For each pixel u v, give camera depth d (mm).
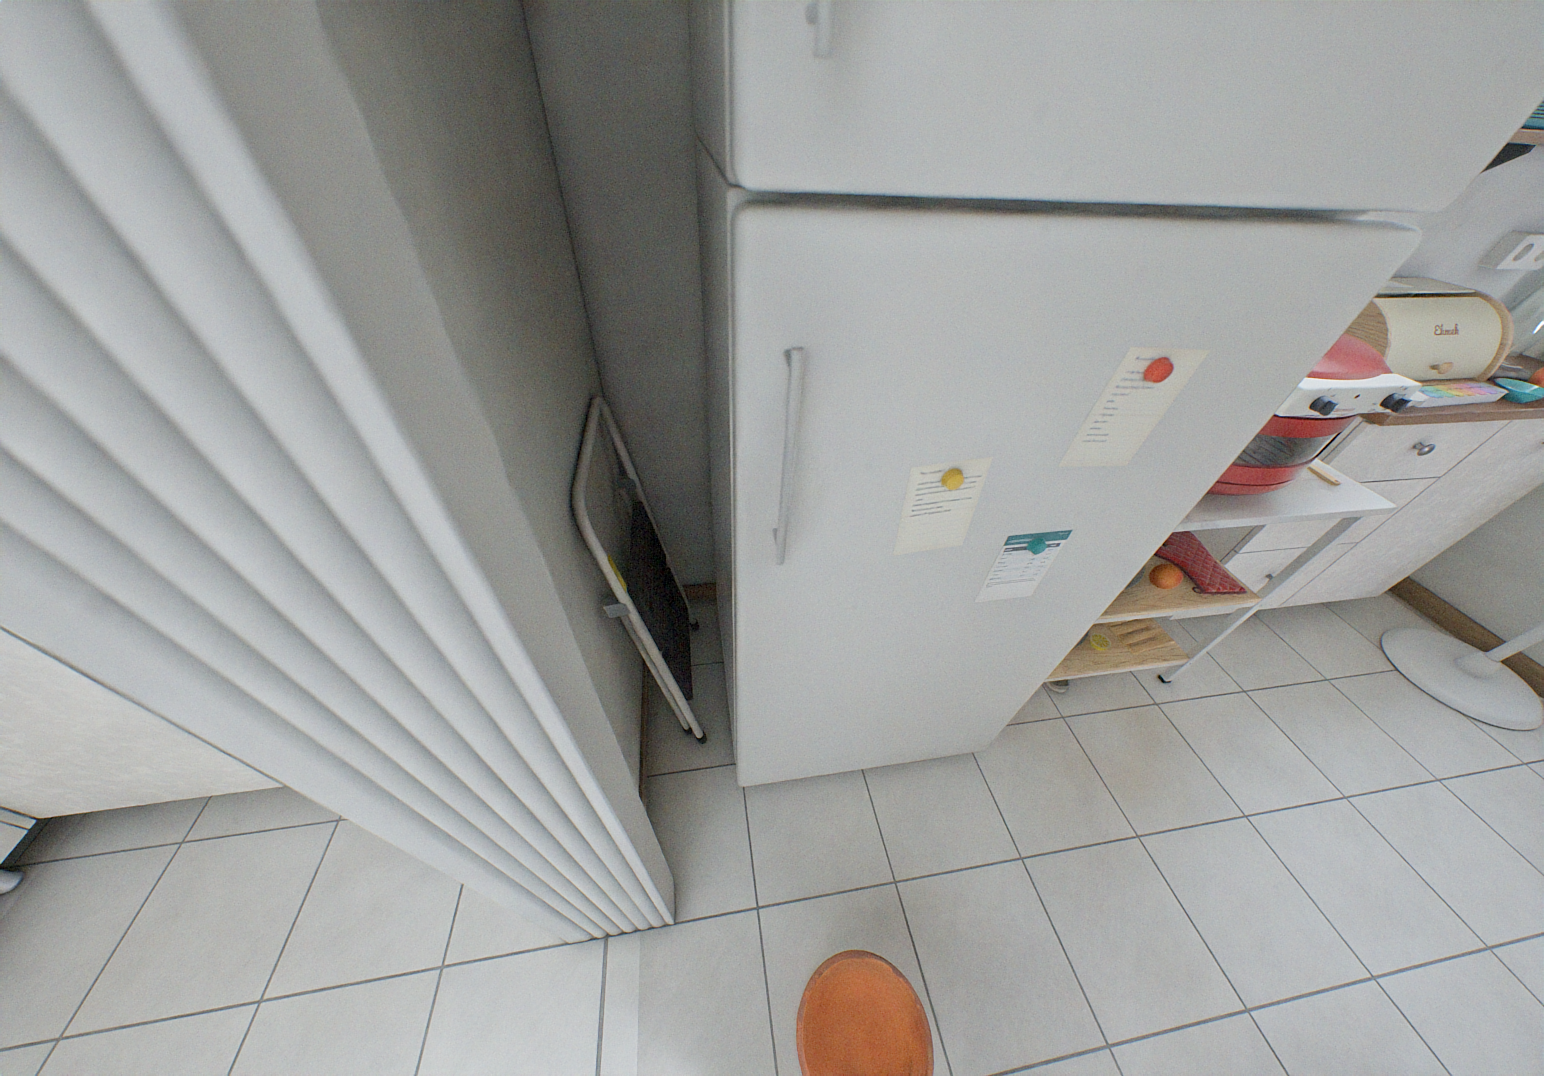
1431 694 1569
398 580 254
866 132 346
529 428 588
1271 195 421
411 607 272
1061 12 319
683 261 981
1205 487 682
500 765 415
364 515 223
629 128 828
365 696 326
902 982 913
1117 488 654
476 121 500
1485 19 357
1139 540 746
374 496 219
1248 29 340
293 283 158
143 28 118
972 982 1009
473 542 254
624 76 784
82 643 249
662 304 1031
